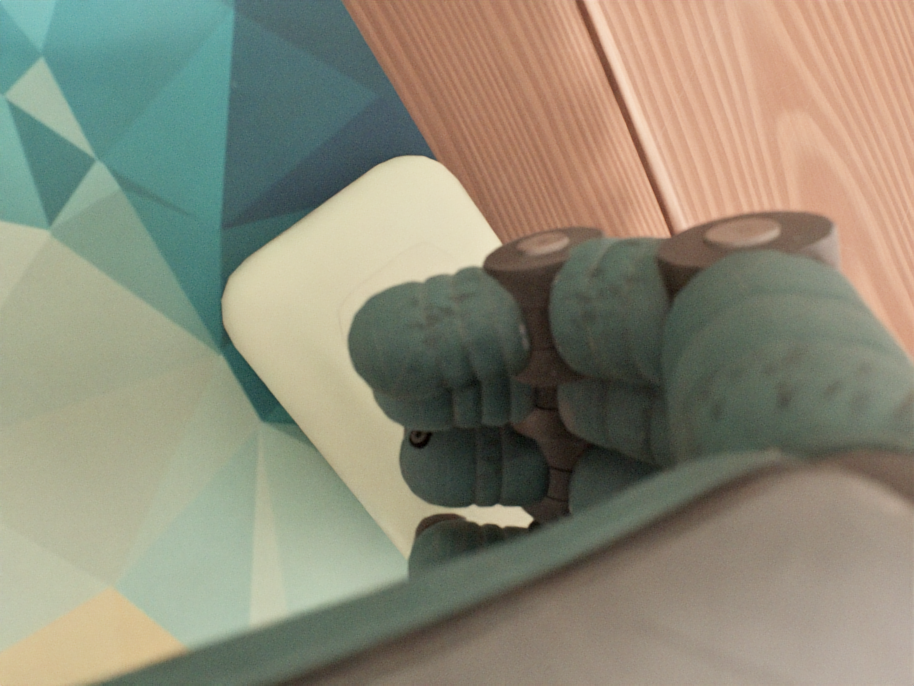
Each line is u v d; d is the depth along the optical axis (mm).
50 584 137
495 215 173
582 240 75
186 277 146
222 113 148
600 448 101
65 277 138
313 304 130
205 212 147
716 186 195
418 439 105
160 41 144
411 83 166
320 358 131
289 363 131
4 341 135
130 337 142
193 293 146
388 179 138
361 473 137
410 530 139
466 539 109
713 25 195
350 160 157
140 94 143
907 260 219
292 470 152
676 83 191
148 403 143
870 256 214
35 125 137
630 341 66
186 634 145
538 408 94
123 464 141
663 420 82
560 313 70
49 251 137
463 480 104
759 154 200
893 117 218
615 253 68
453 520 116
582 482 101
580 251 71
